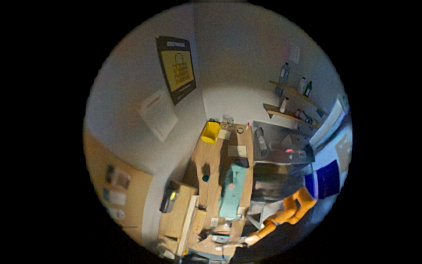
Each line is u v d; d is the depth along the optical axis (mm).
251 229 611
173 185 464
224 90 804
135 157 217
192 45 365
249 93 757
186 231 241
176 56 297
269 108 712
